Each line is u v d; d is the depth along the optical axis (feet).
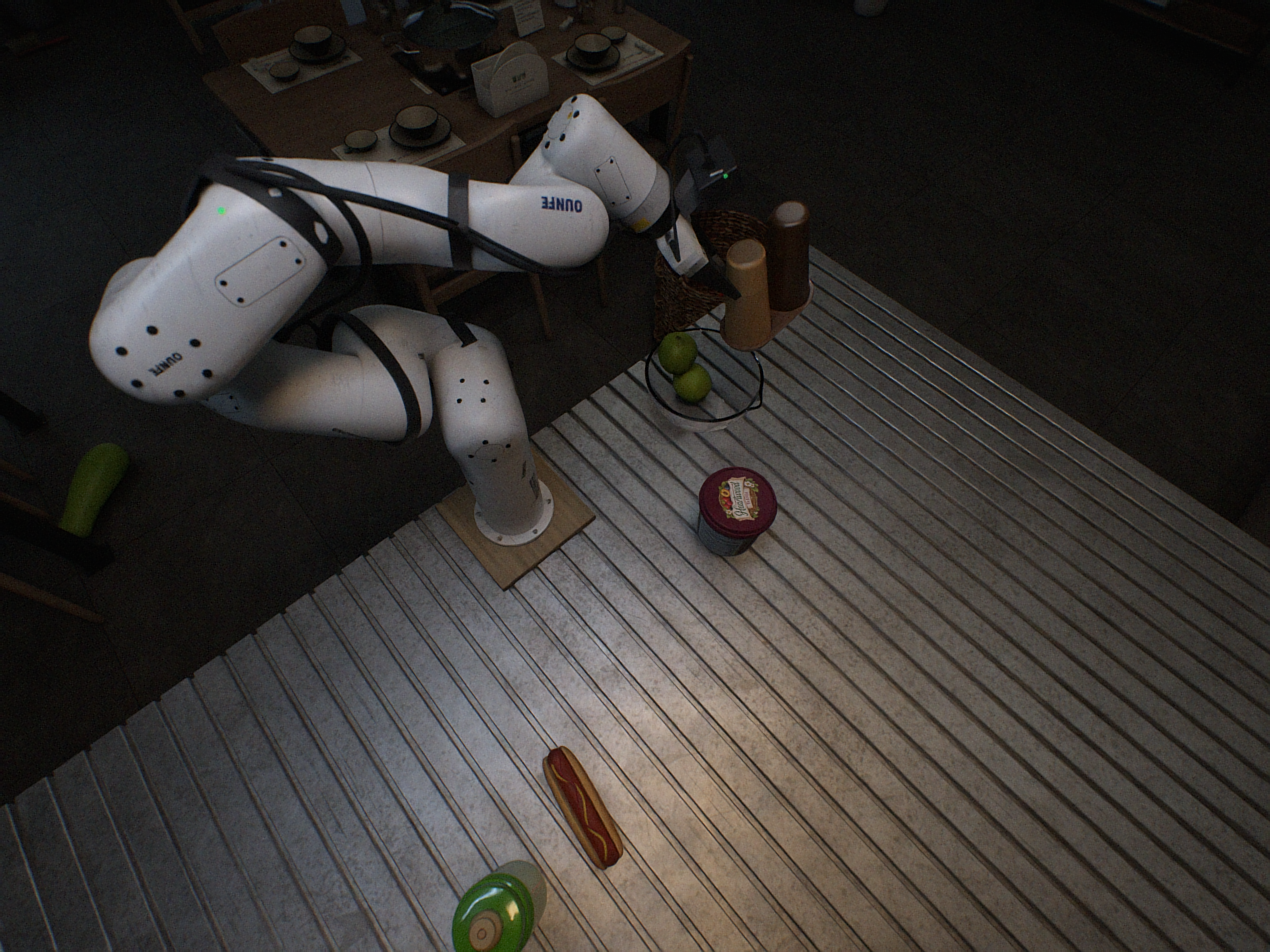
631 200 1.986
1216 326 7.583
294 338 7.158
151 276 1.272
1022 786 2.482
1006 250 8.220
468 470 2.340
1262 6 10.449
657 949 2.220
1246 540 3.071
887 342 3.698
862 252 8.137
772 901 2.301
